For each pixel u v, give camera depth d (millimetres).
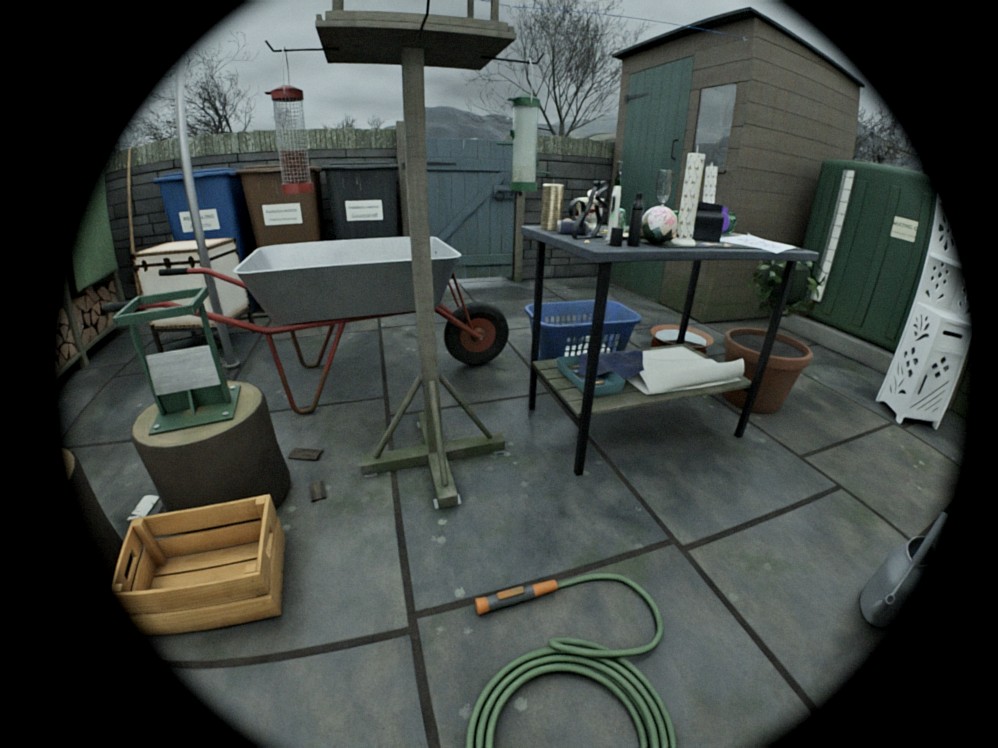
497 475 1339
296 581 943
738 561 1033
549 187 1262
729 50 2201
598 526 1151
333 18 676
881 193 2043
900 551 812
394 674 762
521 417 1665
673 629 864
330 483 1273
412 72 873
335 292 1458
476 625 873
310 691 711
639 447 1500
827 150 2532
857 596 899
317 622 851
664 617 893
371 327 2579
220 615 781
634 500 1249
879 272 2149
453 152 3151
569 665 771
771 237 2701
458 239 3473
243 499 964
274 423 1564
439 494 1189
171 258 1876
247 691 685
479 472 1350
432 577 983
